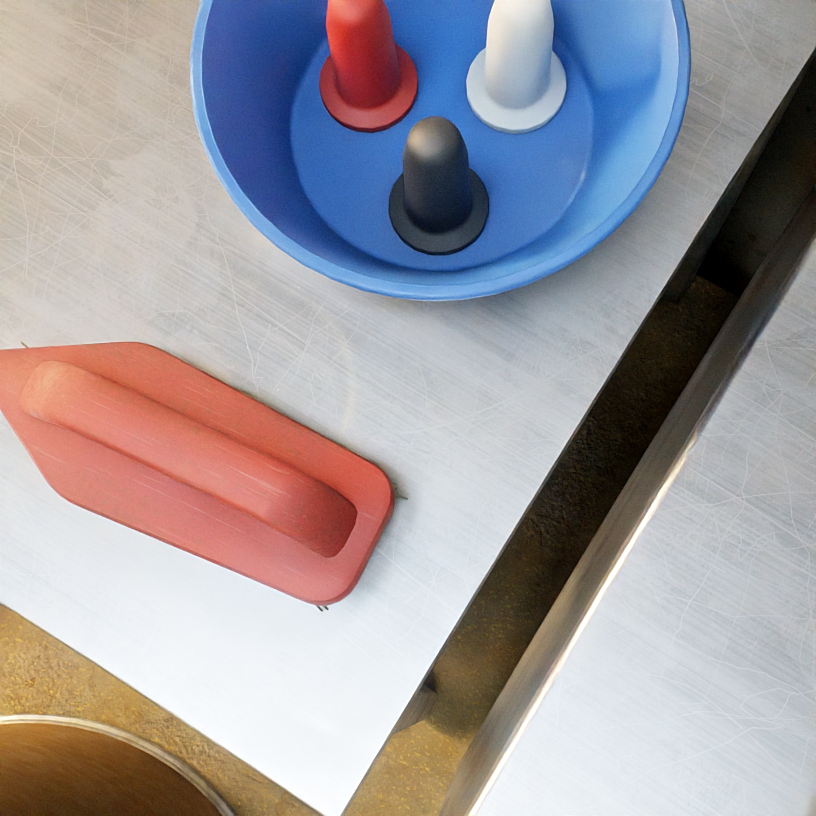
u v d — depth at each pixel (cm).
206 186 57.2
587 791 49.2
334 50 52.6
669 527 51.1
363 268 50.9
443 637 52.6
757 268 135.8
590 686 50.0
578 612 58.0
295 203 54.5
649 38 52.3
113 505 50.1
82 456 50.6
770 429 51.8
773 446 51.6
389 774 136.6
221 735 52.2
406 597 53.0
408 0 58.2
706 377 80.3
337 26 50.8
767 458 51.5
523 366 54.8
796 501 51.1
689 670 49.9
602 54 55.5
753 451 51.6
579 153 56.3
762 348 52.5
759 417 51.9
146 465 46.9
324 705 52.3
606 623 50.5
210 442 46.7
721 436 51.8
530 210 55.9
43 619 53.5
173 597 53.5
